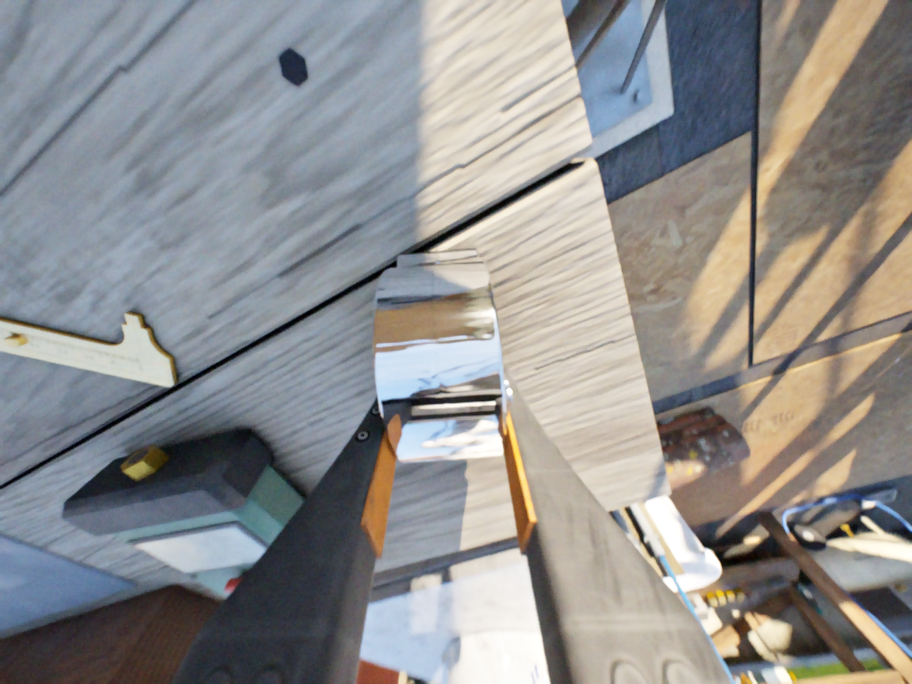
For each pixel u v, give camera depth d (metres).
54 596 0.260
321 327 0.121
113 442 0.156
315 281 0.110
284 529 0.054
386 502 0.070
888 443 1.455
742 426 1.376
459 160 0.090
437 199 0.096
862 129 0.773
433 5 0.073
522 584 0.288
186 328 0.120
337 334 0.123
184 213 0.097
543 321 0.120
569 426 0.154
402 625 0.347
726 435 1.194
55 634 0.278
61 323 0.118
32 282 0.109
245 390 0.138
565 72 0.080
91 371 0.131
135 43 0.076
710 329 1.093
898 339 1.127
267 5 0.072
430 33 0.075
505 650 0.349
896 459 1.524
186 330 0.121
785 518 1.846
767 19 0.663
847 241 0.928
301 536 0.052
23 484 0.175
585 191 0.095
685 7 0.658
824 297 1.030
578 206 0.098
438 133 0.087
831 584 1.495
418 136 0.087
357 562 0.052
